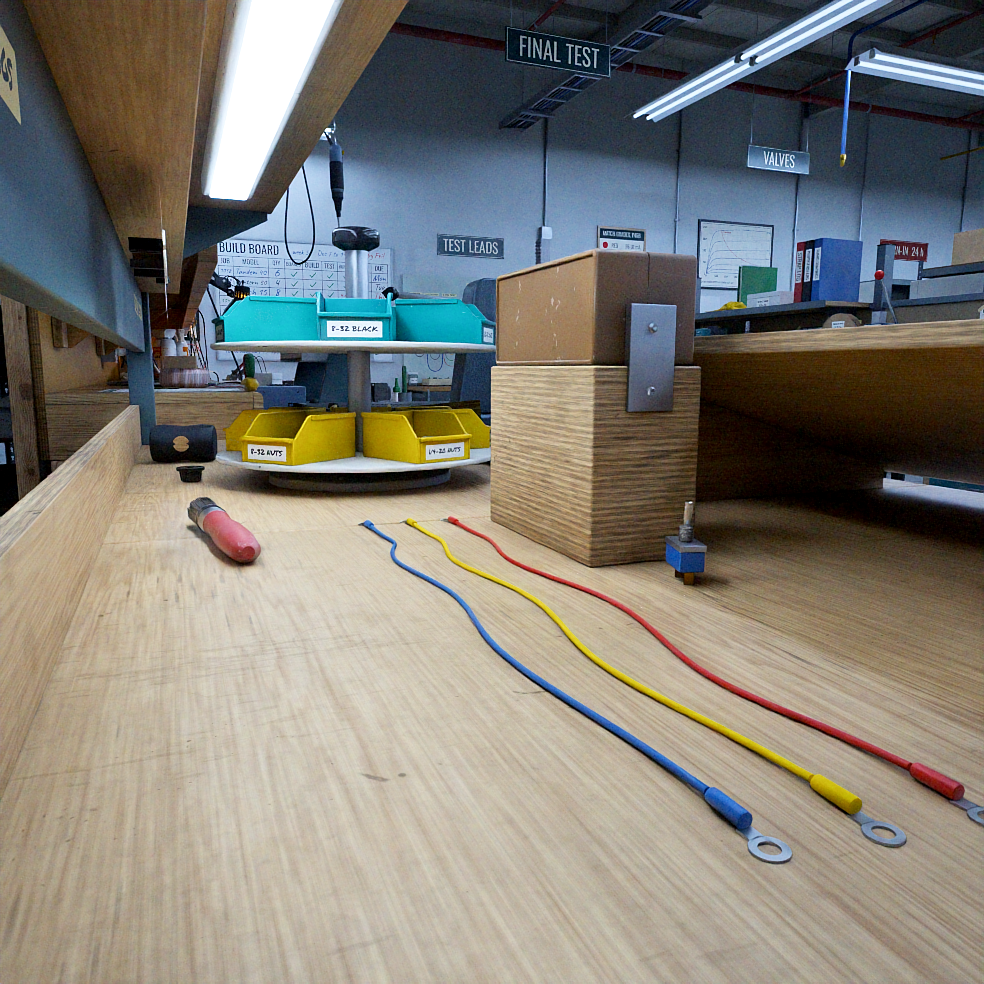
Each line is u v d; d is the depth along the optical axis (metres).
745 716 0.301
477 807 0.238
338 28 0.642
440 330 0.874
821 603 0.447
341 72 0.737
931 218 8.366
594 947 0.180
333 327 0.772
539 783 0.251
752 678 0.338
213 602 0.445
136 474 0.982
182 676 0.338
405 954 0.178
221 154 0.888
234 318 0.832
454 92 6.271
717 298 5.324
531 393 0.594
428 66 6.165
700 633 0.395
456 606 0.439
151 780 0.252
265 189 1.218
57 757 0.267
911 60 4.943
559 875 0.206
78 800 0.241
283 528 0.652
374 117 6.068
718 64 4.908
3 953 0.178
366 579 0.495
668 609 0.435
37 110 0.289
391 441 0.843
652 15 4.389
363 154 6.078
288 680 0.334
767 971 0.173
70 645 0.375
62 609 0.380
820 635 0.393
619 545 0.531
